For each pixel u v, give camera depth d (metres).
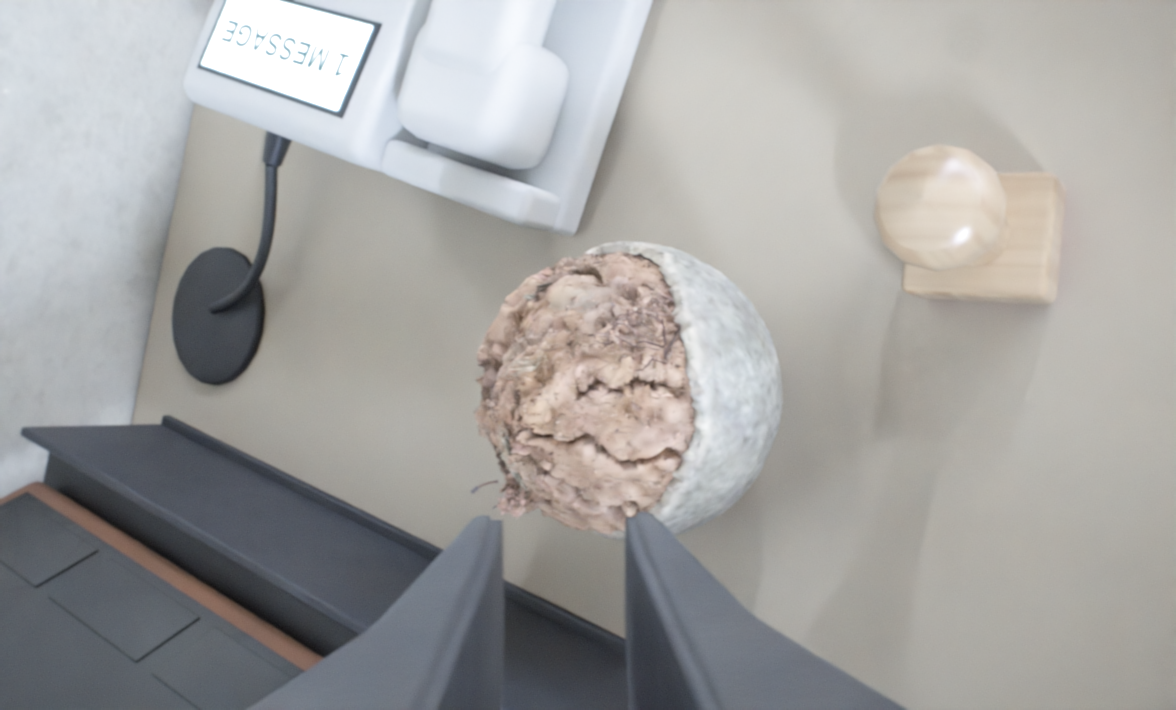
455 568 0.078
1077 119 0.238
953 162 0.191
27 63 0.373
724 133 0.290
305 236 0.386
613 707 0.260
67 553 0.335
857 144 0.268
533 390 0.227
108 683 0.283
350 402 0.368
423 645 0.063
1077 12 0.240
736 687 0.057
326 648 0.298
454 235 0.344
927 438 0.254
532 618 0.307
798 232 0.276
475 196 0.295
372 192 0.367
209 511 0.332
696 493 0.228
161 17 0.412
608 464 0.222
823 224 0.272
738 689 0.057
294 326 0.387
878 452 0.261
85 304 0.416
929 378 0.254
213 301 0.407
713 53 0.293
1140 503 0.227
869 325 0.264
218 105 0.352
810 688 0.057
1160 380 0.226
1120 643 0.228
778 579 0.274
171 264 0.432
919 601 0.253
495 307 0.333
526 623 0.302
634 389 0.219
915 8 0.261
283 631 0.308
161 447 0.391
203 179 0.422
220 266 0.405
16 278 0.390
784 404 0.275
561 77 0.291
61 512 0.357
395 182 0.361
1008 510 0.243
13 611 0.312
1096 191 0.235
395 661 0.061
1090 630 0.232
